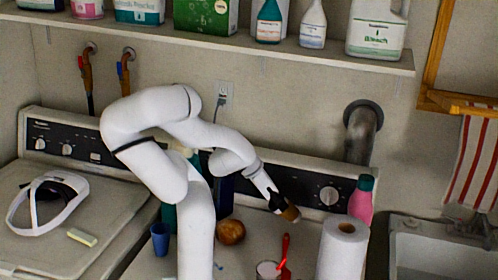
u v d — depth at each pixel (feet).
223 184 4.977
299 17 5.208
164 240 4.453
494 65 4.887
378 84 5.293
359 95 5.405
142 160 3.351
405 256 5.583
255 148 5.505
